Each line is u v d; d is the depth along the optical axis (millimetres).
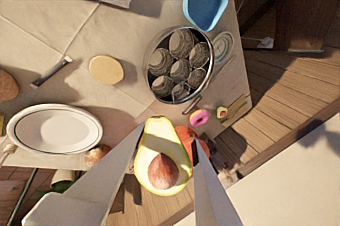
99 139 398
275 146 644
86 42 252
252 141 733
